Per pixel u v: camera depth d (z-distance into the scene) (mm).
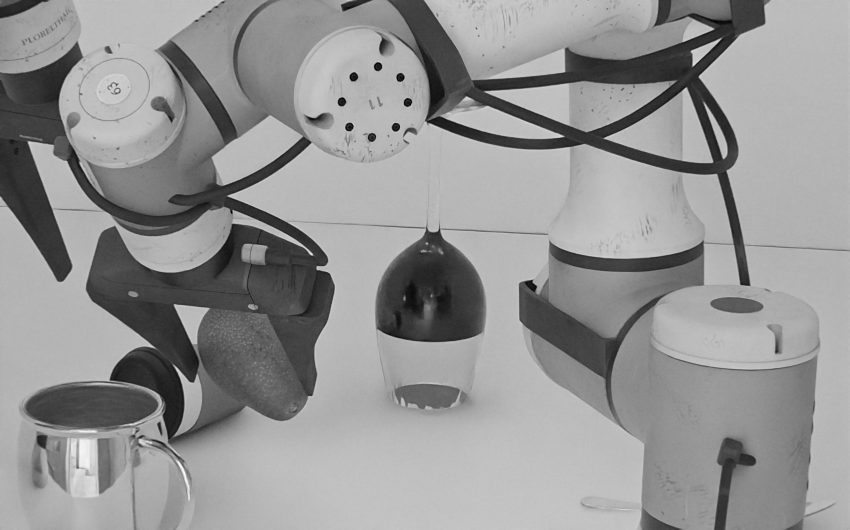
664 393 1241
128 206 1235
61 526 1383
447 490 1546
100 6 2135
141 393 1435
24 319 1870
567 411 1699
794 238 2130
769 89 2095
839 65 2083
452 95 1126
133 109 1184
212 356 1475
